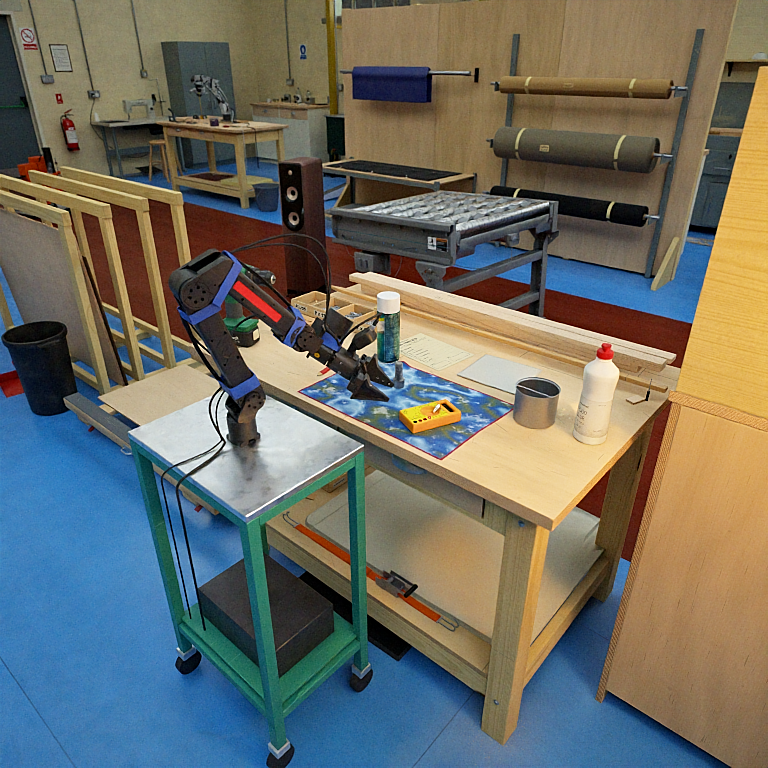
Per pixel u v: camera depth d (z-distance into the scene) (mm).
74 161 8564
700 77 4130
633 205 4468
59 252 2898
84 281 2794
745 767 1408
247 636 1465
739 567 1241
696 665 1396
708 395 1158
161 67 9066
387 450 1339
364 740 1554
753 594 1242
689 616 1361
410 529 1940
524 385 1412
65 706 1637
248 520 1111
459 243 3032
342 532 1932
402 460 1375
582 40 4533
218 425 1377
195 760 1510
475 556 1836
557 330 1697
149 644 1809
